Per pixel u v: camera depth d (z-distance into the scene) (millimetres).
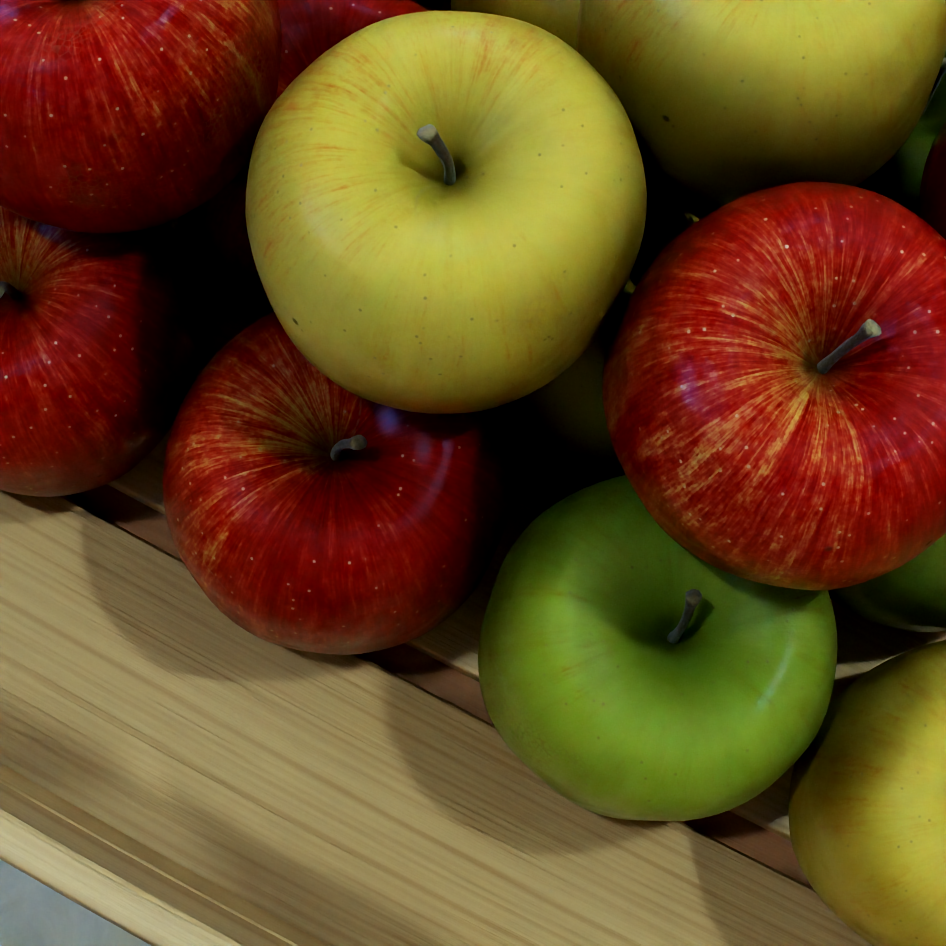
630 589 360
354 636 377
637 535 360
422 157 319
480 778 411
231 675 414
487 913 404
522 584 366
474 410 346
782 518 307
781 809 412
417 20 318
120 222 351
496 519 377
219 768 409
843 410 310
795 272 310
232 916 315
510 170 314
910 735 355
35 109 314
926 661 368
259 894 403
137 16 314
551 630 357
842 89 322
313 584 360
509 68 314
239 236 385
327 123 311
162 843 405
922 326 309
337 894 404
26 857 264
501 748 412
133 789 407
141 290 372
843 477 303
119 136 321
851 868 361
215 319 432
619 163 316
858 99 325
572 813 410
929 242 312
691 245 317
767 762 358
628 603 360
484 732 413
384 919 403
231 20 324
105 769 408
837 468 303
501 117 315
